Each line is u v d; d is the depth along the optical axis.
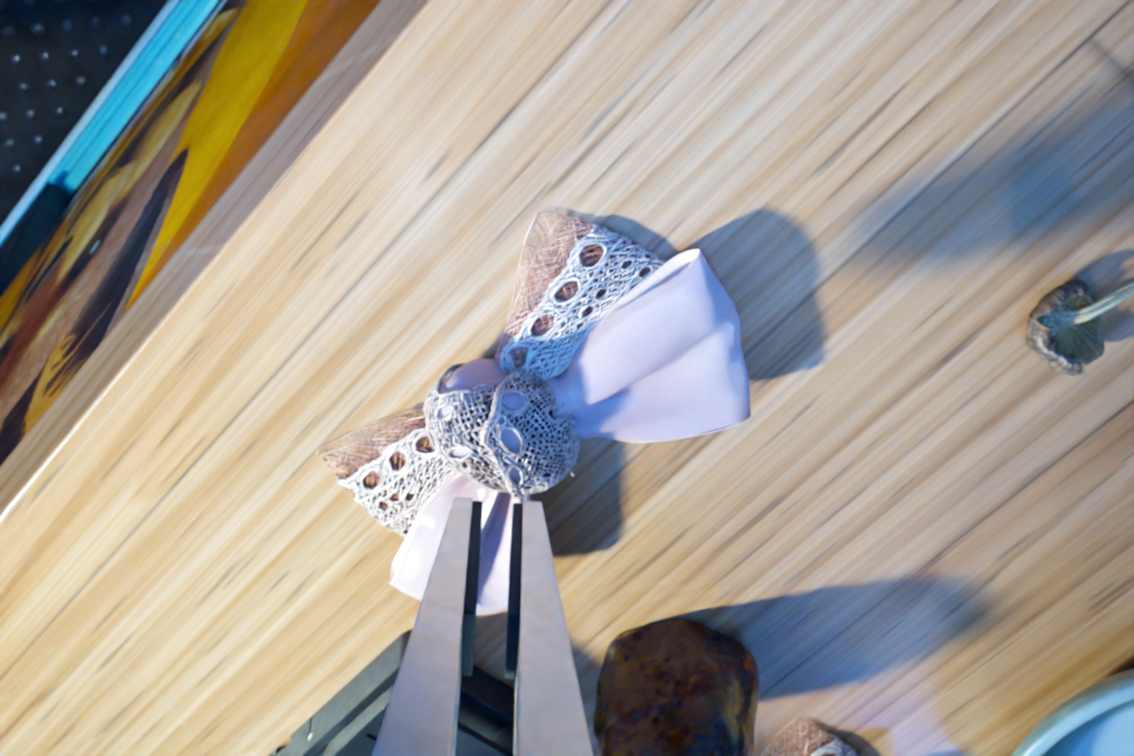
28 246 1.095
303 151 0.282
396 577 0.320
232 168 0.421
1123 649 0.354
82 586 0.337
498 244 0.292
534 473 0.291
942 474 0.325
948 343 0.307
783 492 0.327
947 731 0.368
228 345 0.303
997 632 0.350
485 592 0.323
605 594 0.342
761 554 0.336
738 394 0.297
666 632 0.341
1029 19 0.270
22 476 0.333
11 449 0.457
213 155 0.469
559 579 0.339
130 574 0.335
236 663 0.351
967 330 0.305
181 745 0.365
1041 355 0.299
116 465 0.319
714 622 0.347
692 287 0.283
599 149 0.282
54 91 1.272
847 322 0.304
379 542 0.332
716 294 0.285
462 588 0.235
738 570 0.339
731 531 0.332
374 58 0.278
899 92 0.277
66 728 0.361
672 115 0.278
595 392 0.290
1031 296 0.301
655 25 0.269
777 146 0.282
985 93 0.277
